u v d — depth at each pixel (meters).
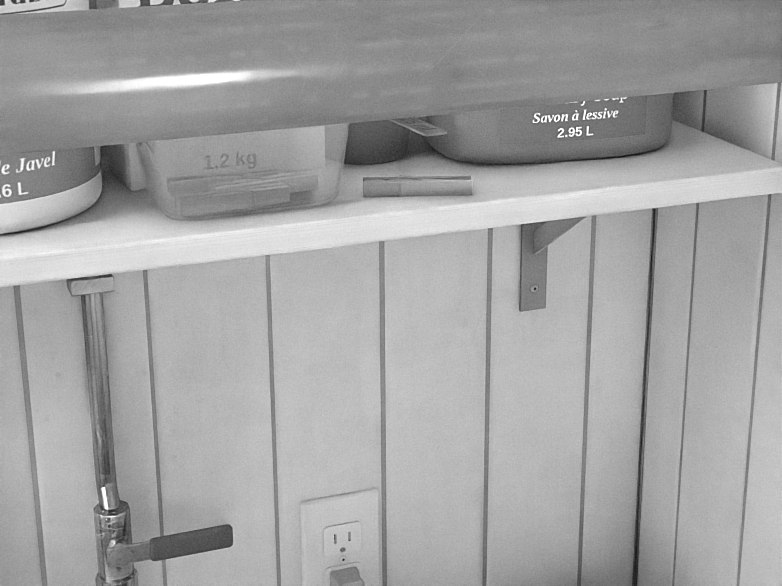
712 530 1.250
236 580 1.240
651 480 1.340
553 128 1.037
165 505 1.195
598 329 1.291
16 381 1.118
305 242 0.924
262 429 1.204
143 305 1.135
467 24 0.364
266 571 1.248
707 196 1.020
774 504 1.158
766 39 0.393
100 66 0.334
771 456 1.153
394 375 1.233
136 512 1.188
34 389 1.125
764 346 1.143
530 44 0.369
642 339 1.311
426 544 1.298
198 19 0.345
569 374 1.295
